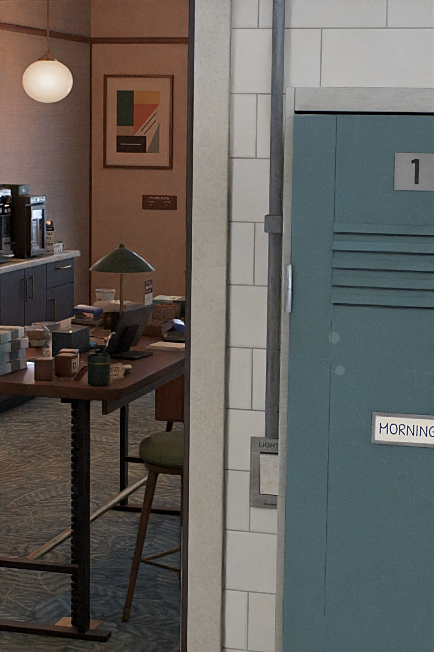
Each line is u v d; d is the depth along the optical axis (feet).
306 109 6.129
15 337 16.979
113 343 17.850
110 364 17.555
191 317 7.883
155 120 38.254
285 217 6.209
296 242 6.156
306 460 6.259
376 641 6.275
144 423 29.064
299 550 6.316
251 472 7.921
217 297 7.828
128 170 38.668
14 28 33.663
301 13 7.568
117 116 38.514
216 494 7.965
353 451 6.200
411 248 6.019
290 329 6.208
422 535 6.165
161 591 18.649
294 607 6.354
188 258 7.876
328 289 6.144
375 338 6.116
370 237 6.070
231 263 7.830
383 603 6.246
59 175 36.917
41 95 32.108
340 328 6.150
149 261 38.820
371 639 6.280
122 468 22.433
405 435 6.125
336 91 6.087
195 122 7.744
